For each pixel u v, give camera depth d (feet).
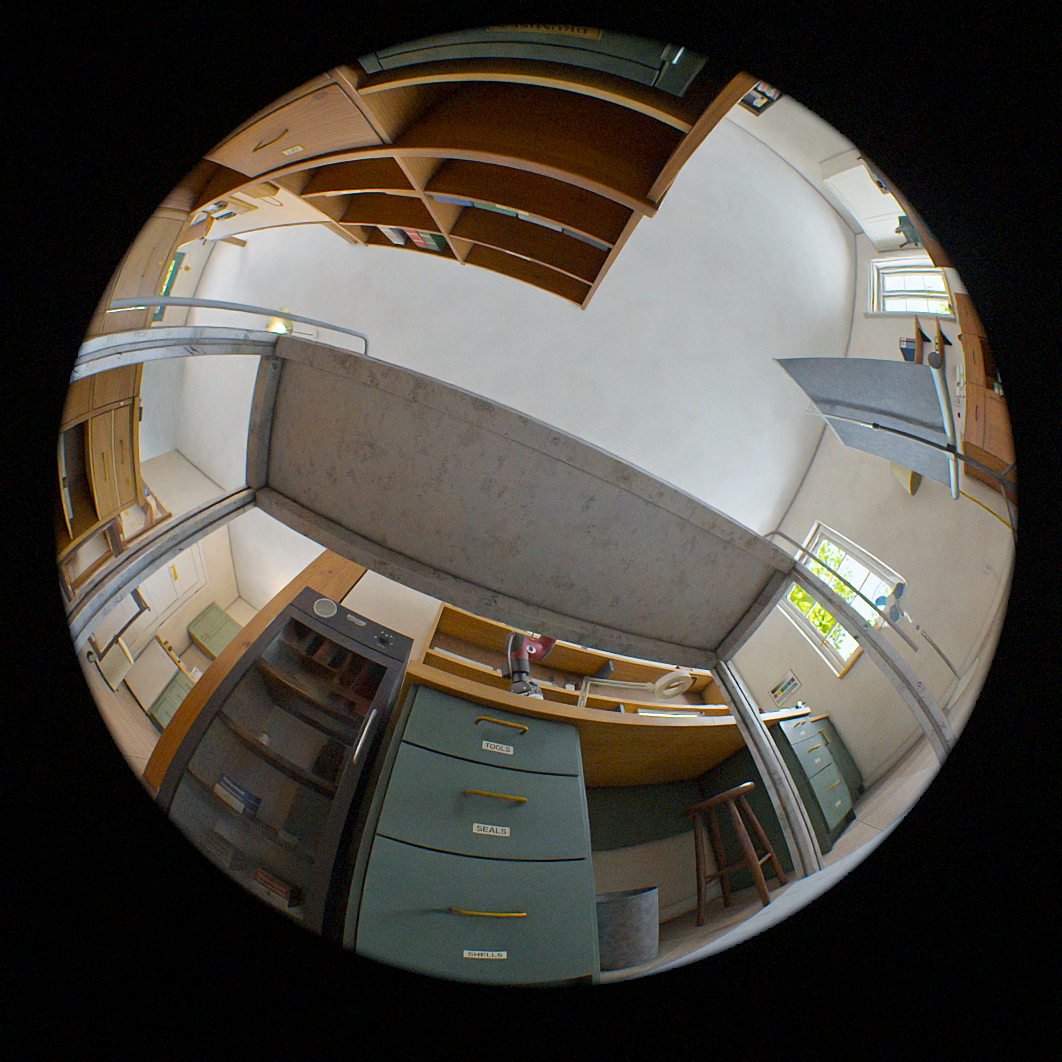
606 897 0.915
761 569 1.681
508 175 1.575
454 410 1.210
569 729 1.968
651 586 1.691
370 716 1.774
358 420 1.327
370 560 1.476
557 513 1.516
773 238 4.450
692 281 5.446
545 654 3.610
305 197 1.395
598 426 6.884
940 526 1.957
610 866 1.663
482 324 5.998
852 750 2.084
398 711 2.047
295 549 8.114
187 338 0.440
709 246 4.969
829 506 6.011
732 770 2.680
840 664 4.051
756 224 4.354
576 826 1.153
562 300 5.802
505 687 3.780
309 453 1.377
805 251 4.353
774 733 2.483
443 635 4.648
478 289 5.672
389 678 2.295
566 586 1.678
